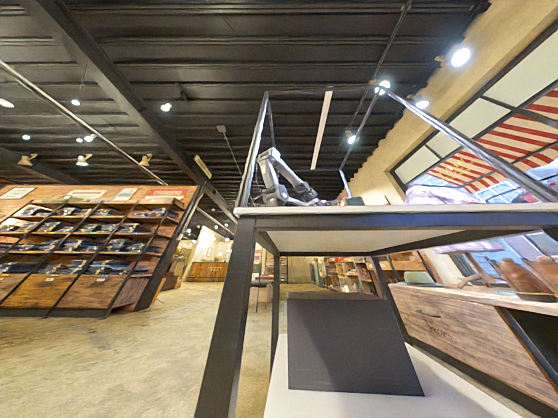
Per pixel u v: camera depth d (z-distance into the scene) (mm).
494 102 1218
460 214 298
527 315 611
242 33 1359
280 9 1194
